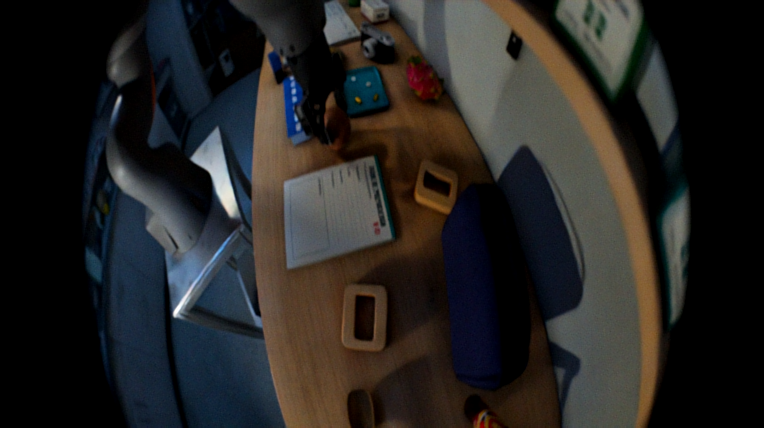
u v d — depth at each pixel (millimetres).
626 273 135
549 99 248
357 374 319
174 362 858
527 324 206
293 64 283
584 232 229
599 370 174
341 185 422
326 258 375
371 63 583
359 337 340
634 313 108
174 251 414
